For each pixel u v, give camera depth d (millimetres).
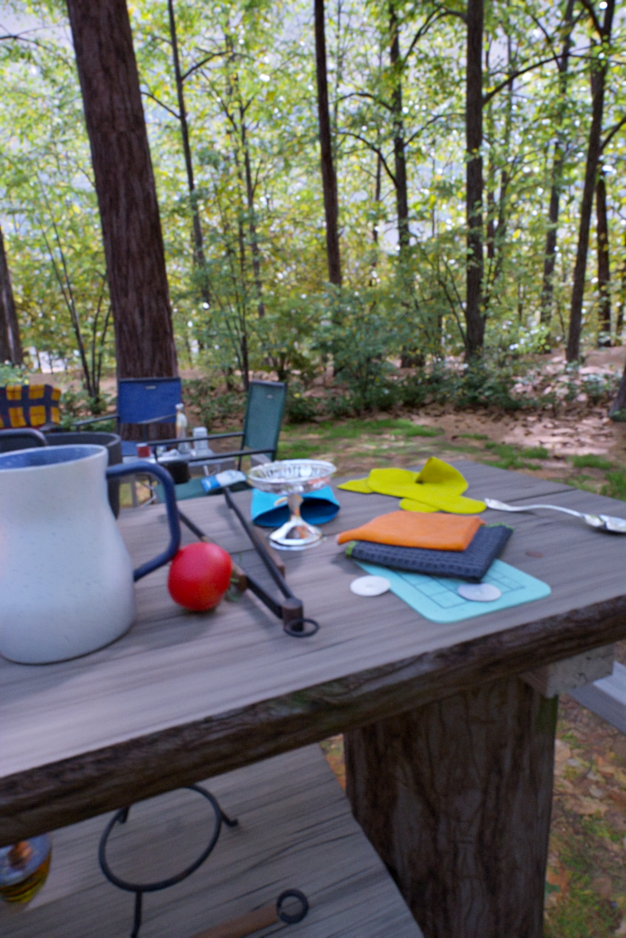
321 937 607
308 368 11643
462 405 7931
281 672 373
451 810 627
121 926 631
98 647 412
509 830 636
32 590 384
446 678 402
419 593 475
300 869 689
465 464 989
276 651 400
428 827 649
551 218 19739
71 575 393
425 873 665
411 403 8687
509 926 674
